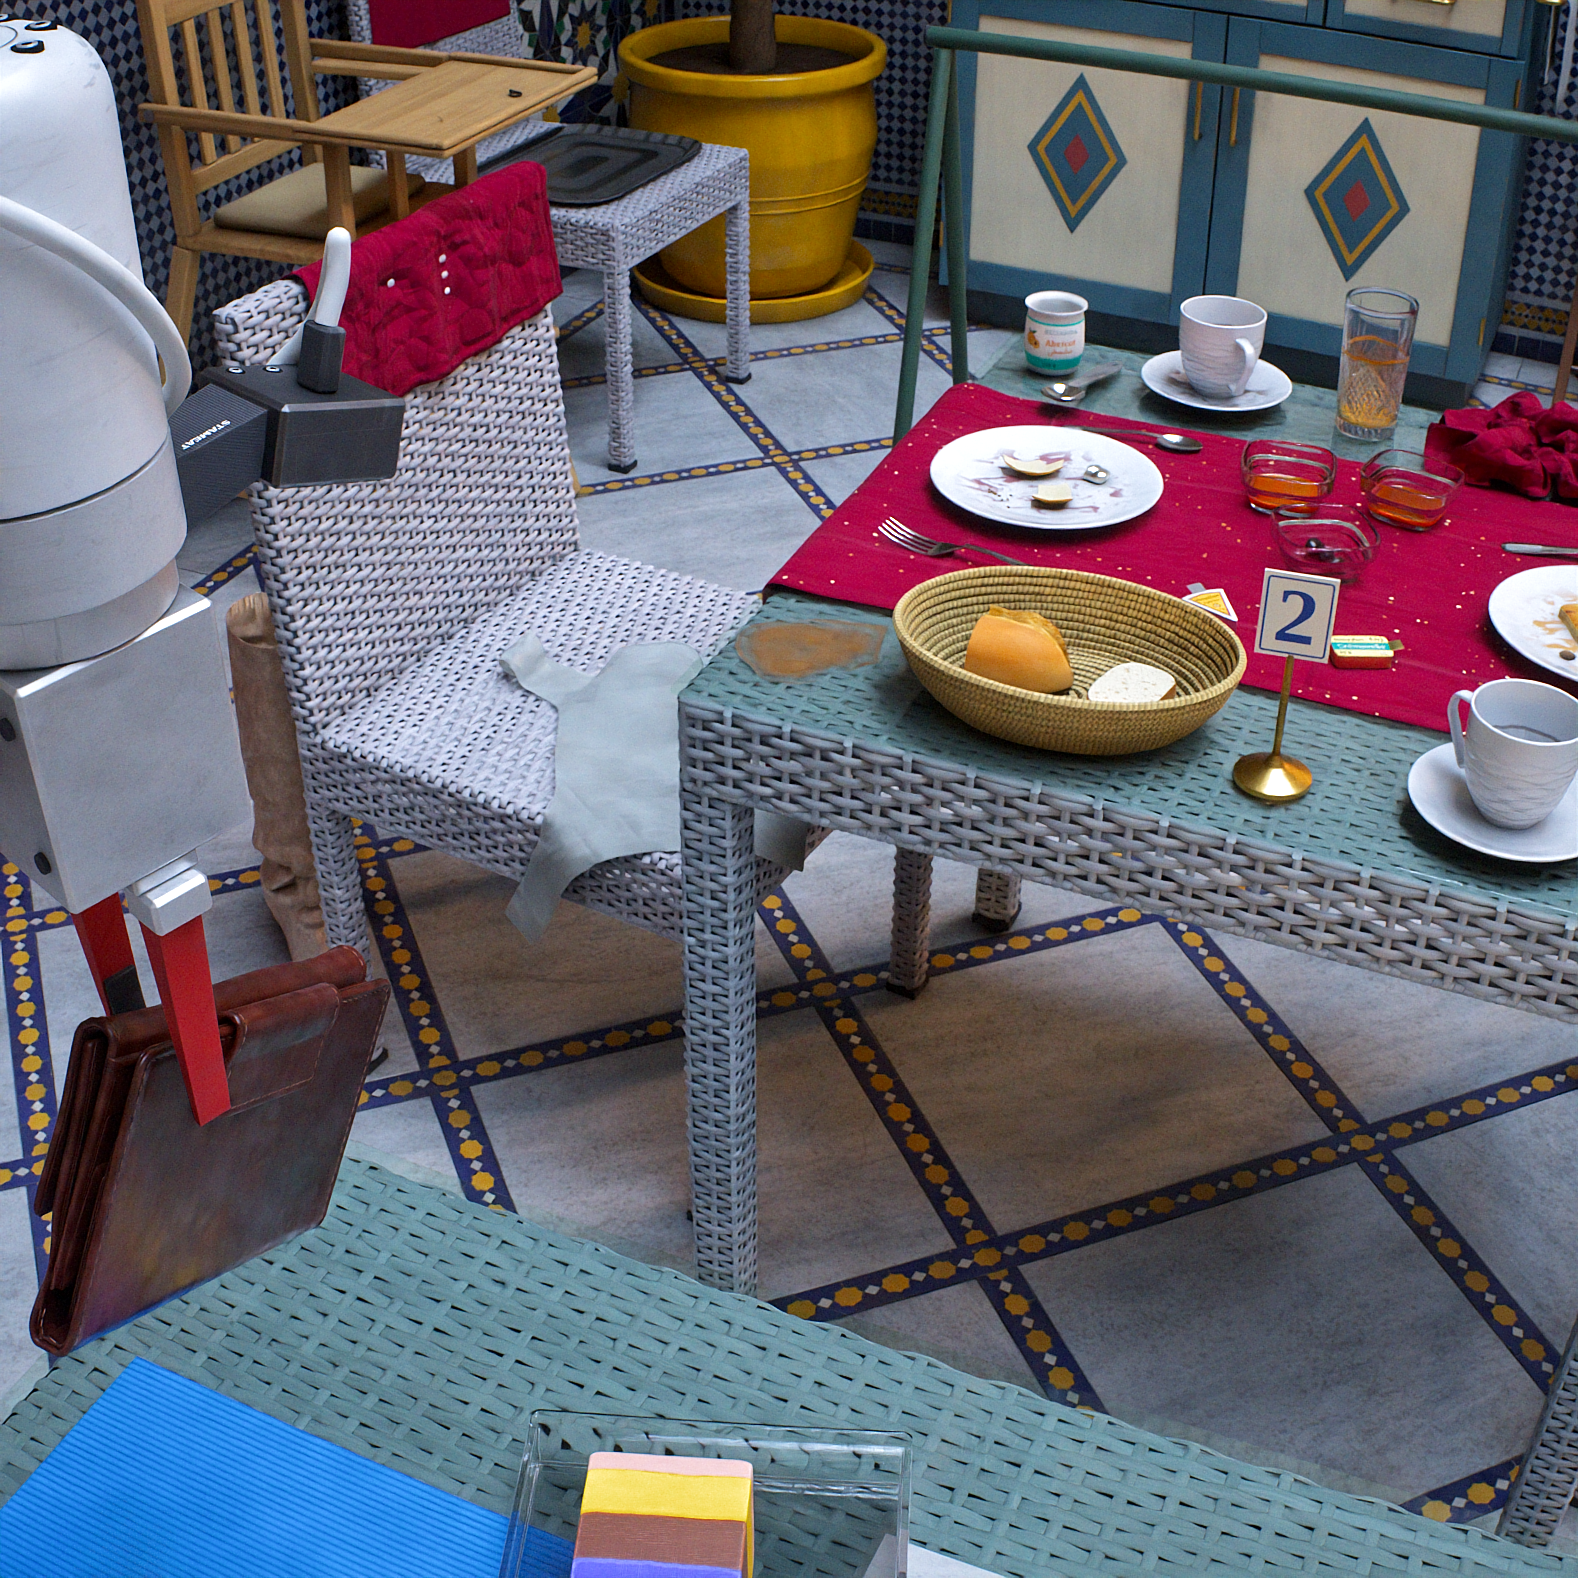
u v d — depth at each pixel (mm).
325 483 553
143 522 495
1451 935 1369
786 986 2443
